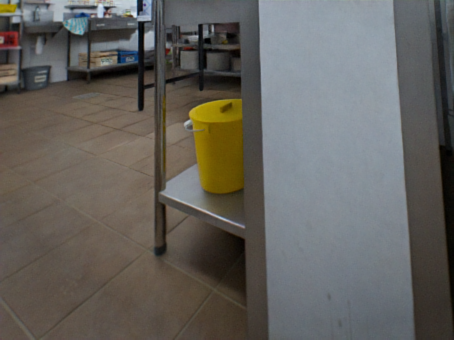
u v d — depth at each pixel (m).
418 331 0.338
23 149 1.736
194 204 0.843
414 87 0.354
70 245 0.953
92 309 0.733
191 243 0.944
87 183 1.332
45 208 1.156
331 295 0.393
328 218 0.401
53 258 0.901
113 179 1.359
